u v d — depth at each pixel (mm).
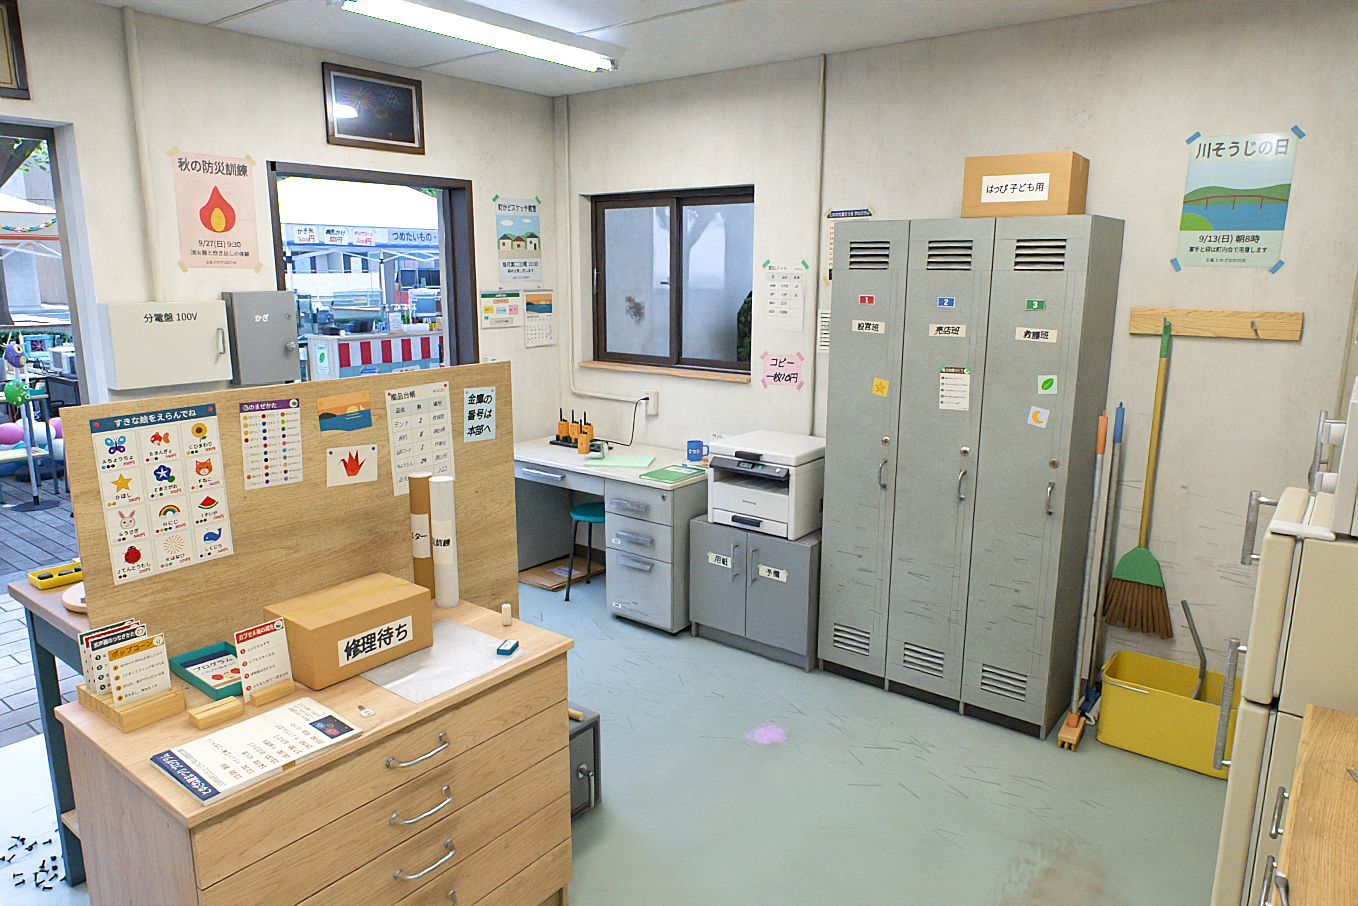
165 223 3253
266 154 3511
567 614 4240
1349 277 2747
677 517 3866
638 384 4602
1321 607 1642
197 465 2022
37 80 2896
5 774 2896
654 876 2426
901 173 3567
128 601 1944
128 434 1900
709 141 4101
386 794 1778
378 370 9465
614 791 2817
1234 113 2861
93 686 1788
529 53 3363
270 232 3563
